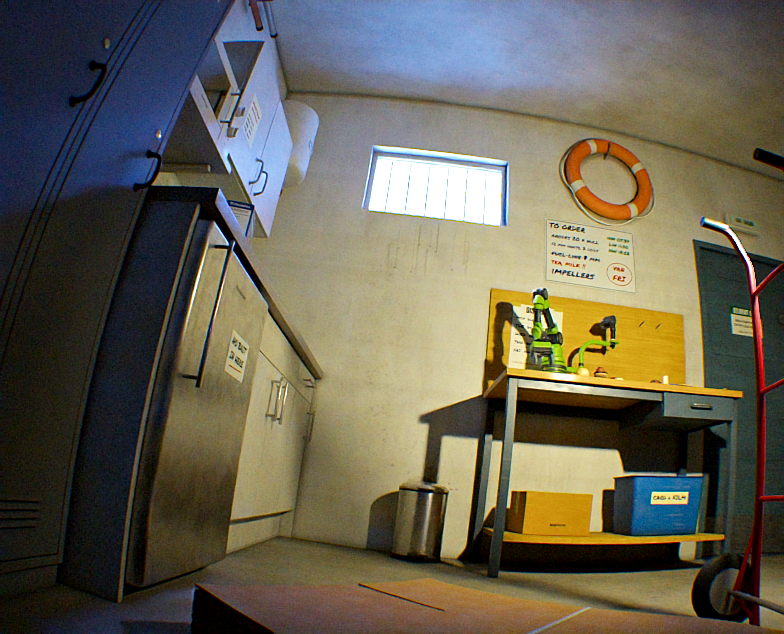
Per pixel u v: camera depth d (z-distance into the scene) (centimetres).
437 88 327.0
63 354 83.1
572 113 326.3
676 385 214.8
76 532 85.6
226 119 163.6
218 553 130.9
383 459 267.4
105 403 94.0
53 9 62.2
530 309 291.2
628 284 297.0
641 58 261.3
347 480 264.0
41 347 76.1
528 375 217.5
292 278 299.5
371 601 88.9
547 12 246.9
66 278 81.7
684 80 267.0
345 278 299.2
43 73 63.7
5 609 62.6
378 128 333.4
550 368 250.8
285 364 209.3
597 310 290.8
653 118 309.6
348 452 268.6
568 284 297.0
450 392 278.2
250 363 149.0
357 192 317.3
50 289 77.2
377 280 298.7
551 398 254.7
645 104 298.9
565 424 271.7
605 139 332.3
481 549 251.7
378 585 104.5
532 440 269.4
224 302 122.4
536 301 249.2
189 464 108.9
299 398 244.5
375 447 269.4
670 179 322.8
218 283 116.9
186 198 108.3
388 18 271.7
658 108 298.8
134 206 102.4
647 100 294.7
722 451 265.6
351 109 339.1
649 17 229.7
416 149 327.5
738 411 273.0
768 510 251.9
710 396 213.9
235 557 165.2
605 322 267.1
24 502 71.3
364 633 67.0
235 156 194.6
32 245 70.5
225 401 130.4
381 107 339.4
